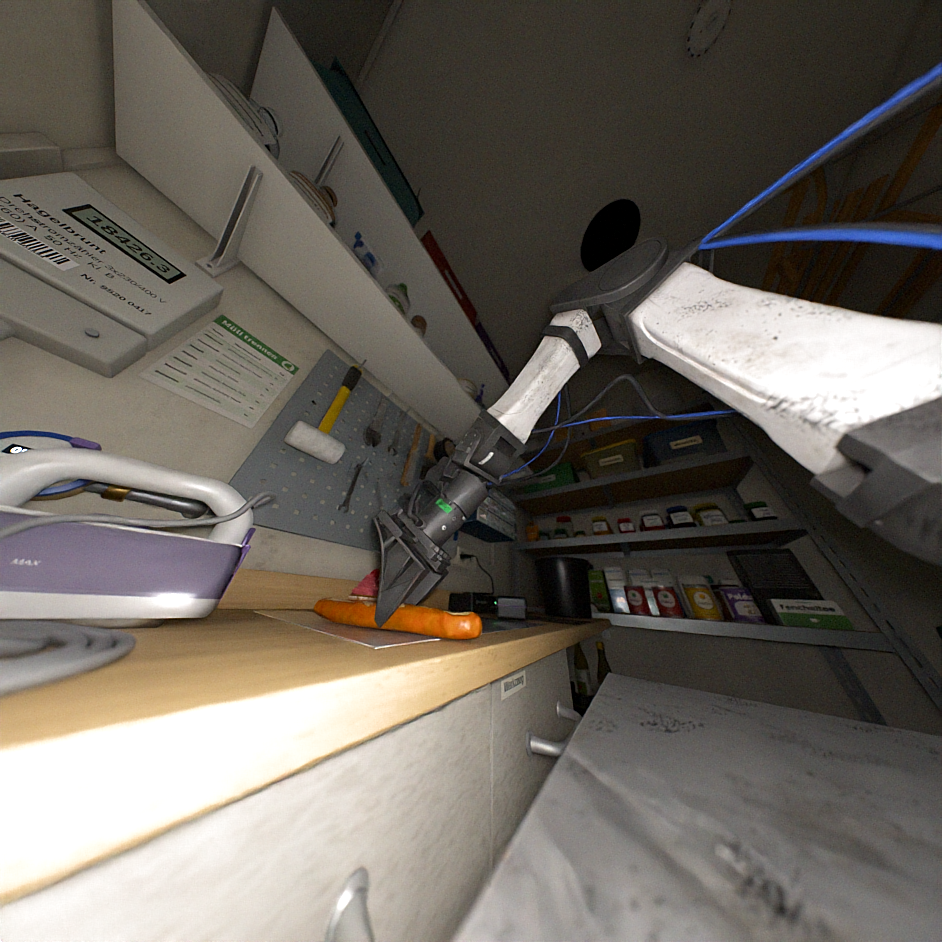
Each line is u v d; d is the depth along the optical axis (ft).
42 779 0.166
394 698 0.397
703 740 0.423
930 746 0.443
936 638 2.298
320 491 1.652
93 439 0.979
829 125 2.687
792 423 0.402
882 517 0.349
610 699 0.589
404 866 0.414
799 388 0.379
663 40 2.343
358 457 2.053
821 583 2.845
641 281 0.675
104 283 0.998
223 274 1.542
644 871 0.203
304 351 1.885
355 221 2.178
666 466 3.290
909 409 0.287
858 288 3.227
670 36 2.324
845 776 0.344
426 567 0.800
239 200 1.314
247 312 1.606
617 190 3.231
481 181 3.236
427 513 0.953
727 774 0.335
